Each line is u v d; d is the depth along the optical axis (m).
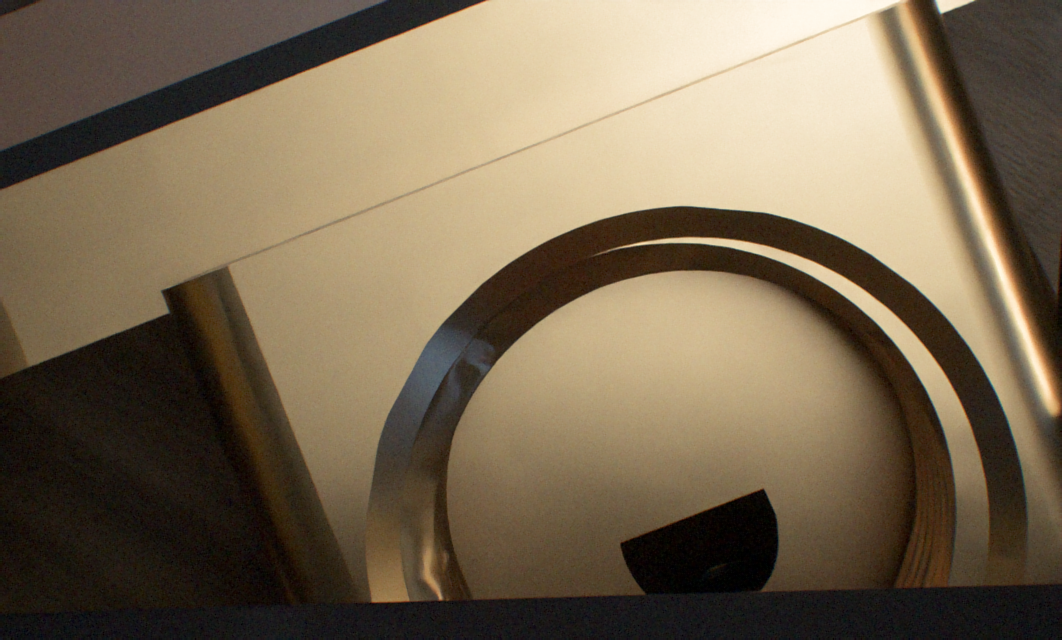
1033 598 0.061
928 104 0.095
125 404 0.172
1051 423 0.096
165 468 0.173
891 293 0.096
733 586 0.129
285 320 0.096
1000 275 0.096
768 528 0.118
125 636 0.060
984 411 0.096
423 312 0.096
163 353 0.172
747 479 0.109
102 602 0.173
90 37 0.105
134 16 0.105
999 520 0.097
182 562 0.173
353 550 0.097
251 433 0.097
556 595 0.110
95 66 0.105
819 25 0.104
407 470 0.098
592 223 0.096
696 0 0.104
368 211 0.096
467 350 0.097
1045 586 0.061
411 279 0.096
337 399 0.096
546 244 0.096
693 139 0.095
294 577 0.098
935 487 0.102
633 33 0.105
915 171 0.095
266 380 0.096
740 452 0.109
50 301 0.106
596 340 0.109
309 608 0.061
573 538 0.110
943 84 0.096
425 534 0.098
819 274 0.097
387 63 0.105
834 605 0.061
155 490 0.173
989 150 0.097
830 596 0.061
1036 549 0.096
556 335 0.109
